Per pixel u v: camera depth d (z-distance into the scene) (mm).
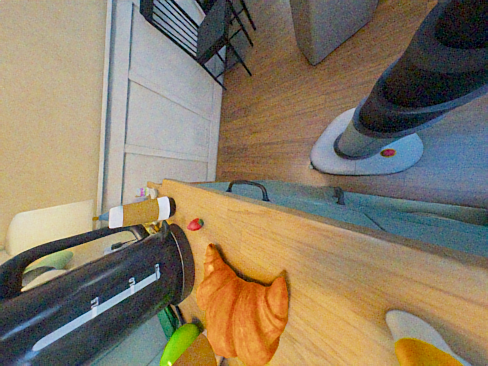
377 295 79
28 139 569
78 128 681
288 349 113
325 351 96
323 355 96
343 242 91
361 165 528
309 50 807
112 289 154
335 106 798
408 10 618
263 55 1171
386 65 660
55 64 608
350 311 87
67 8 622
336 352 91
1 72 510
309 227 106
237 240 158
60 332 121
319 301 99
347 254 89
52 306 128
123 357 254
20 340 109
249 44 1288
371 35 701
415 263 70
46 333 116
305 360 104
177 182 290
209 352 154
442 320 64
